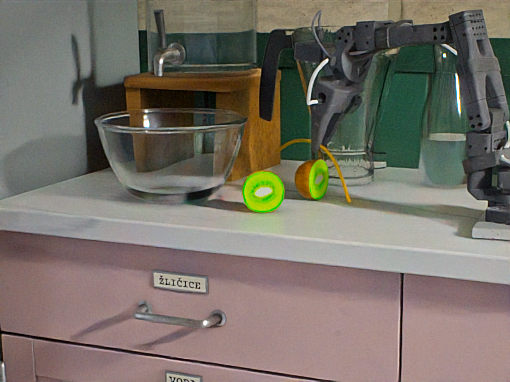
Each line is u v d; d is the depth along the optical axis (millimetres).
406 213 1521
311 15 1852
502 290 1330
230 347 1504
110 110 1924
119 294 1554
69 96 1814
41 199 1627
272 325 1469
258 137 1805
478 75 1382
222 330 1502
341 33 1479
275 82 1692
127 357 1578
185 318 1479
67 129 1820
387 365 1417
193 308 1511
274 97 1714
